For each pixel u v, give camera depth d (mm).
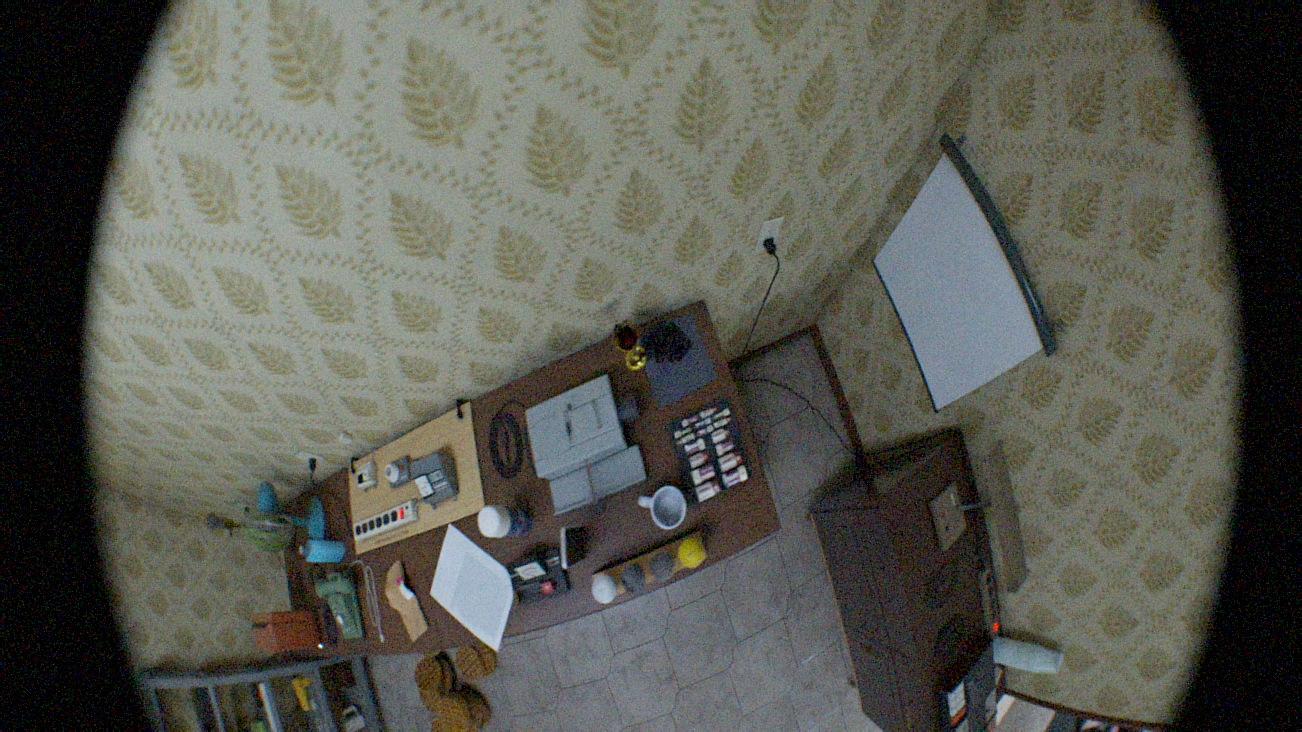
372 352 599
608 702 1339
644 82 424
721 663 1385
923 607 732
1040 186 385
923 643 699
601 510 769
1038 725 855
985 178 551
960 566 750
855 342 1428
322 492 863
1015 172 448
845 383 1597
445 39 252
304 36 124
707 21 363
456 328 696
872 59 452
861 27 390
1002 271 577
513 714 1301
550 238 618
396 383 734
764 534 843
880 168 765
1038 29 200
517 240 584
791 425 1683
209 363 250
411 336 636
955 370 846
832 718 1255
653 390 950
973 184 571
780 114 546
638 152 533
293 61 132
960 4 305
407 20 206
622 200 614
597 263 739
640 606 1473
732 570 1507
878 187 843
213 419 326
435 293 581
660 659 1400
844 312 1453
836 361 1632
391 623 761
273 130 165
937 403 962
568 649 1414
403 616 768
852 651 1164
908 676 746
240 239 206
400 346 640
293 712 651
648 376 961
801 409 1703
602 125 463
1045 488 516
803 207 830
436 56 263
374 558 817
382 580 799
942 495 789
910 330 1031
